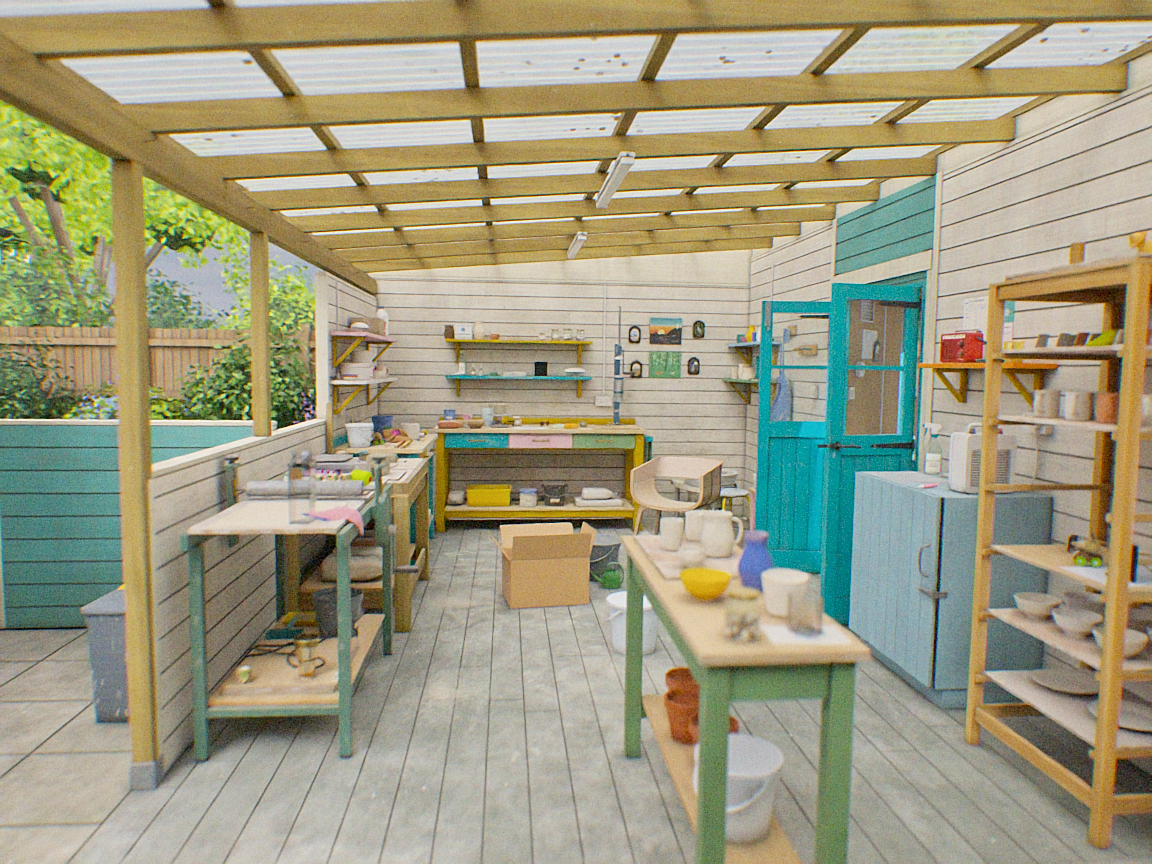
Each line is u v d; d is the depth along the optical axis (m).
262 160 3.256
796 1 2.109
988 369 2.902
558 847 2.334
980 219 3.801
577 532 6.813
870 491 3.855
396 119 2.666
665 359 7.388
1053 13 2.180
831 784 1.782
